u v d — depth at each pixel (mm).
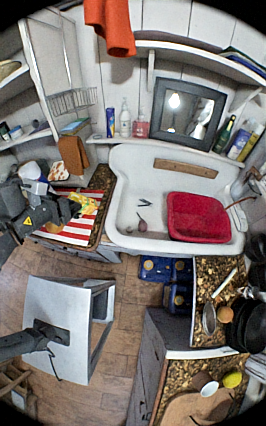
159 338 433
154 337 509
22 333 160
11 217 157
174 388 153
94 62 250
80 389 413
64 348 248
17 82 150
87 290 388
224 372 152
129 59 242
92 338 820
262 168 316
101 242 534
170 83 305
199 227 698
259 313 234
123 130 510
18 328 713
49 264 1228
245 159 484
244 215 513
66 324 306
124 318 963
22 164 736
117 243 501
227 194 655
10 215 152
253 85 149
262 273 289
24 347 125
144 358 554
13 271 1108
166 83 310
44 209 226
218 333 283
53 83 201
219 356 208
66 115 335
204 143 467
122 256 1327
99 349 402
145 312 976
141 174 717
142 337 811
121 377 565
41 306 330
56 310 331
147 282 1172
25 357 179
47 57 117
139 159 631
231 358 185
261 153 354
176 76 284
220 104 303
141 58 235
